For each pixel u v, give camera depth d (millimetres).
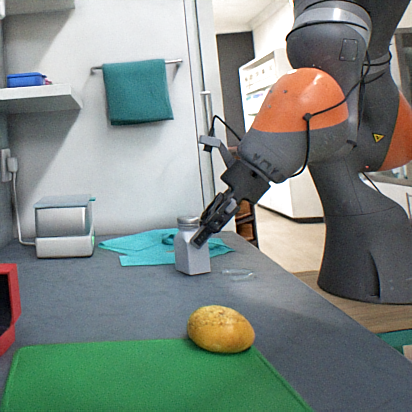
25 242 1186
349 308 1021
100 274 881
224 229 1768
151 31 1306
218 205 845
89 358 533
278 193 5727
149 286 790
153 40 1303
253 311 650
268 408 415
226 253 980
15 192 1239
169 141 1268
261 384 455
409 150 1095
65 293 780
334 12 886
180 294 740
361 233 1091
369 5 976
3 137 1265
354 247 1095
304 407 413
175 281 809
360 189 1114
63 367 515
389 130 1078
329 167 1141
